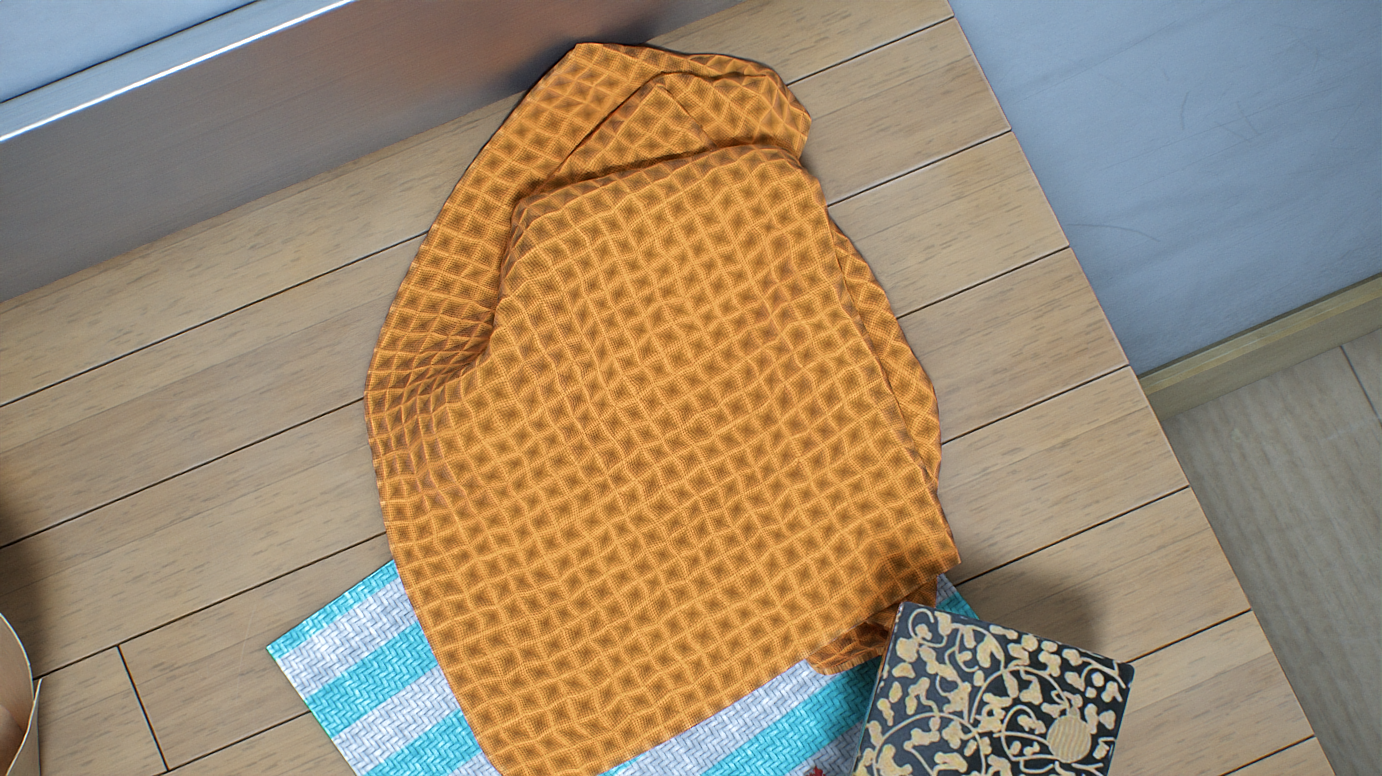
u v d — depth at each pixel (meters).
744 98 1.165
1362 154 1.736
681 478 1.135
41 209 1.109
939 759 1.018
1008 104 1.448
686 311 1.142
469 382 1.121
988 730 1.020
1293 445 2.023
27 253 1.136
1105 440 1.149
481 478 1.126
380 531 1.142
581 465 1.131
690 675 1.123
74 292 1.166
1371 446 2.022
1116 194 1.625
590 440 1.133
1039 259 1.168
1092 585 1.135
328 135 1.150
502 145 1.174
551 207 1.134
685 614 1.127
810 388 1.131
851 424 1.126
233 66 1.072
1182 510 1.142
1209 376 1.972
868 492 1.124
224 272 1.168
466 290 1.162
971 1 1.323
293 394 1.155
